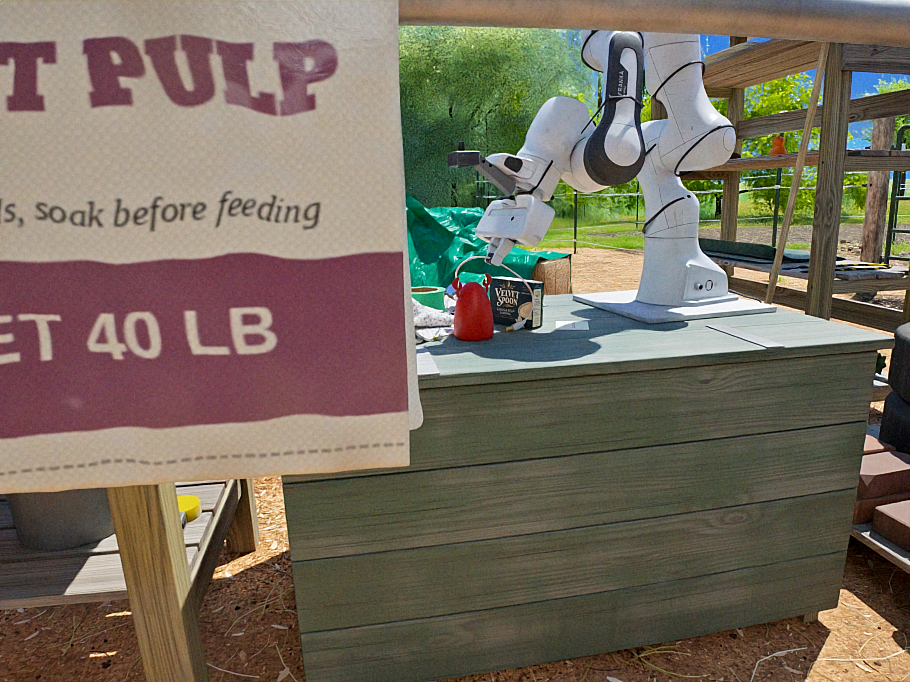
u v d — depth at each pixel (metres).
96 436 0.448
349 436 0.483
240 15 0.404
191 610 0.886
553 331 1.087
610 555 0.975
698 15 0.471
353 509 0.879
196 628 0.902
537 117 1.026
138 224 0.421
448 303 1.162
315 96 0.422
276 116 0.421
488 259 1.045
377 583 0.913
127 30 0.394
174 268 0.432
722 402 0.947
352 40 0.419
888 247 4.408
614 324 1.131
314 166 0.433
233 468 0.471
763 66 2.410
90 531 1.019
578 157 1.001
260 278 0.443
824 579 1.072
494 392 0.876
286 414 0.469
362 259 0.454
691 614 1.034
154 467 0.462
